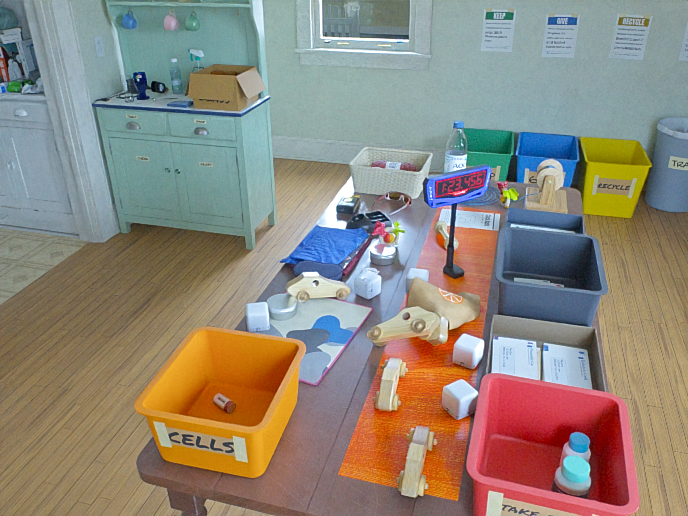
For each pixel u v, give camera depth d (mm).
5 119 3559
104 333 2925
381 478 1187
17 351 2803
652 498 2049
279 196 4405
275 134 5083
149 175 3639
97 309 3111
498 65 4344
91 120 3523
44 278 3394
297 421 1328
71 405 2481
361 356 1528
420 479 1138
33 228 3925
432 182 1692
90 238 3768
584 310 1540
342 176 4749
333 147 4973
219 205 3600
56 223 3853
